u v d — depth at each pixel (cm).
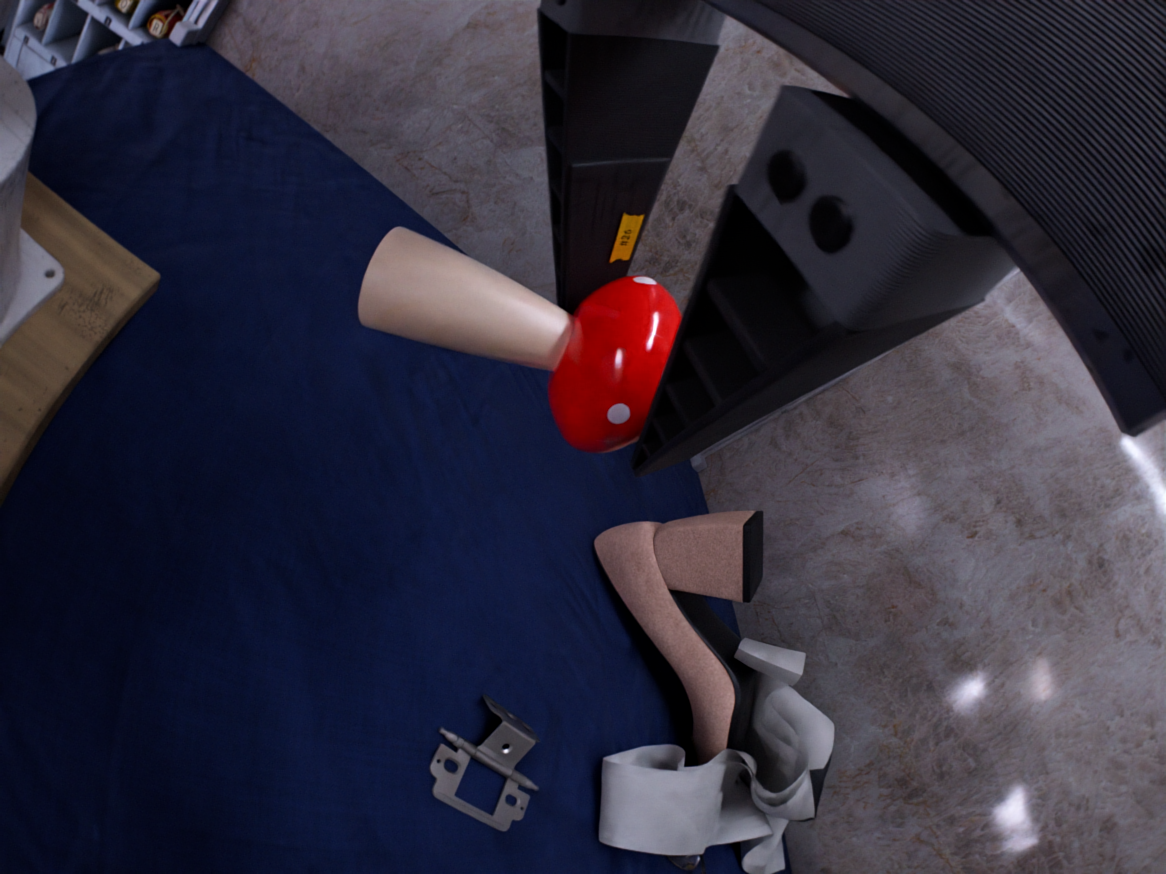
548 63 7.2
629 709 30.7
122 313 12.1
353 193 32.1
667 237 45.6
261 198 22.9
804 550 54.4
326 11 22.6
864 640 44.4
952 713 34.3
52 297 8.9
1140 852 12.9
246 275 20.3
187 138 17.9
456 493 28.1
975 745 31.1
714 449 70.3
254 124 23.9
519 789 20.0
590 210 9.5
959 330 52.6
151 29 31.7
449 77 30.3
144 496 12.0
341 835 12.0
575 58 6.0
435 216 40.2
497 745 19.7
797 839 36.5
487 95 32.2
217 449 15.8
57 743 5.2
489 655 23.8
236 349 18.5
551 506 36.0
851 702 41.7
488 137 35.2
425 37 27.0
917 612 42.0
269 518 16.9
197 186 18.3
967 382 49.2
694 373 7.7
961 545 42.0
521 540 31.1
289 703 13.7
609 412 9.8
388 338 29.1
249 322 19.7
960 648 37.1
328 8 22.4
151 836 6.2
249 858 8.6
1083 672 27.0
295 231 24.9
